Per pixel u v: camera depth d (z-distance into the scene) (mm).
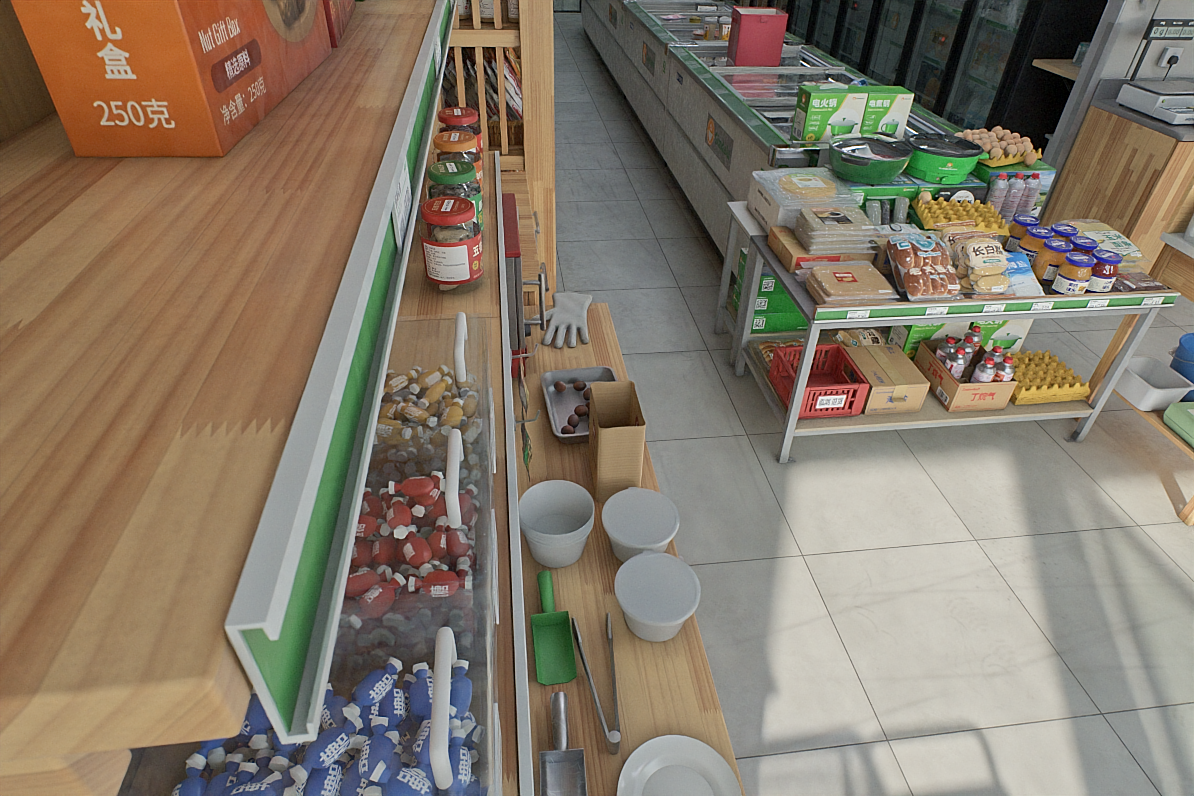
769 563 2222
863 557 2252
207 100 358
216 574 158
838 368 2697
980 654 1982
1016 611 2101
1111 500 2490
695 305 3525
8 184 337
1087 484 2553
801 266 2442
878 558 2250
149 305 251
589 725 919
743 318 2958
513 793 477
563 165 5118
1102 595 2157
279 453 191
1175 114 3253
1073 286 2307
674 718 930
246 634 148
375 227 300
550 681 966
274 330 240
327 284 267
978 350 2763
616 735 879
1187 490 2542
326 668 183
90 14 331
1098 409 2650
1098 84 3632
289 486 175
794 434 2528
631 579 1110
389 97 479
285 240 296
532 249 1937
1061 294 2338
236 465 186
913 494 2488
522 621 580
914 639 2015
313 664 186
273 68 449
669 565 1134
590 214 4411
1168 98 3328
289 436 190
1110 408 2926
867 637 2016
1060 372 2718
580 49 8367
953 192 2756
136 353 227
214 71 367
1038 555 2278
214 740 419
